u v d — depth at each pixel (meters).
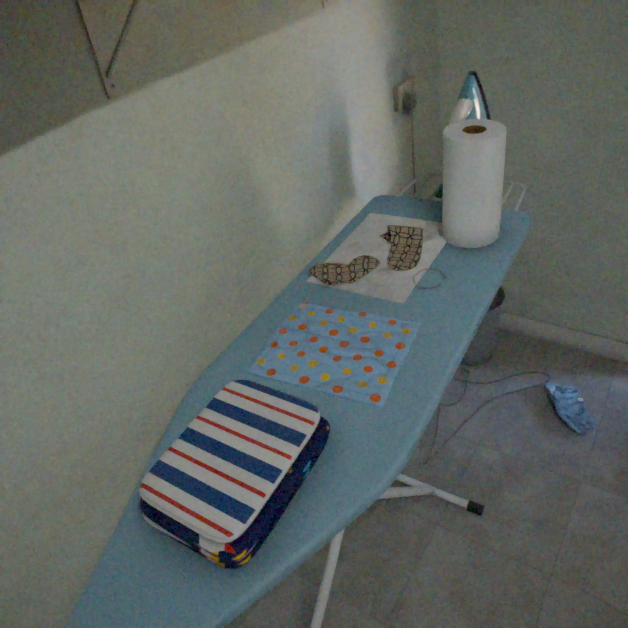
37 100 0.684
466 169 0.967
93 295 0.833
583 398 1.788
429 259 1.055
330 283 1.042
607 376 1.843
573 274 1.821
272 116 1.081
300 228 1.261
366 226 1.203
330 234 1.381
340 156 1.330
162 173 0.886
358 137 1.380
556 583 1.329
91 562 0.959
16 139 0.674
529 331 2.054
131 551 0.655
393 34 1.403
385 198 1.297
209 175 0.976
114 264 0.851
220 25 0.909
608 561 1.349
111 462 0.946
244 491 0.642
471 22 1.546
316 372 0.848
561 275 1.852
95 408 0.888
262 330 0.965
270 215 1.153
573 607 1.279
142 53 0.797
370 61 1.339
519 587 1.339
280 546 0.630
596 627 1.243
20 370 0.759
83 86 0.733
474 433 1.760
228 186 1.024
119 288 0.870
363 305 0.973
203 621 0.571
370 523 1.570
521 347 2.035
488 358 1.995
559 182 1.670
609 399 1.762
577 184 1.638
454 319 0.901
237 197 1.052
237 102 0.990
